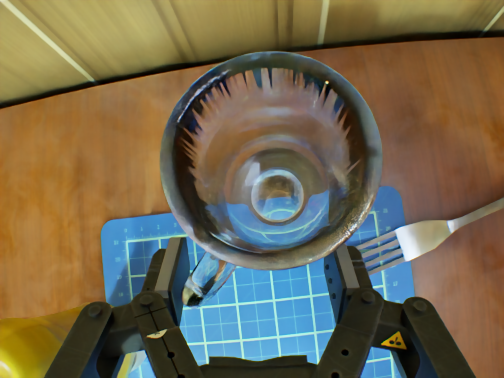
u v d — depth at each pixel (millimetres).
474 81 270
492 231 250
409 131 268
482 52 273
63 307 269
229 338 253
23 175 290
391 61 278
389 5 255
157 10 236
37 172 289
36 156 292
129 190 279
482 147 261
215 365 111
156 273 154
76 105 296
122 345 131
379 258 249
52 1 206
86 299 268
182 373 101
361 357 104
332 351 107
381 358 241
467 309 243
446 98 270
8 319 142
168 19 248
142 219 272
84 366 107
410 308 127
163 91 290
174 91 289
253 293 256
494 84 268
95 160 286
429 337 114
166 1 229
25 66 272
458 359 106
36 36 238
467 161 260
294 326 250
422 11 263
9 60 259
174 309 144
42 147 292
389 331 128
